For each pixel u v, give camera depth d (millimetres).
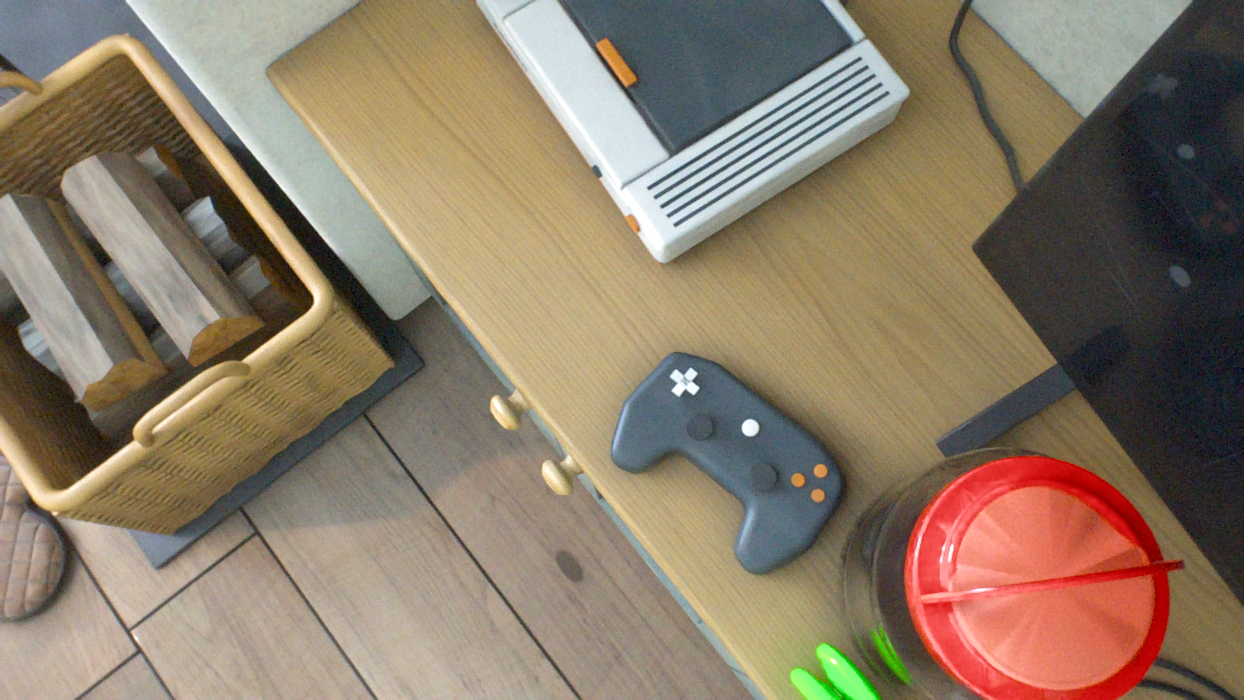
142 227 1127
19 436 1073
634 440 694
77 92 1203
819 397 726
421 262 757
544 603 1304
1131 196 516
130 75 1237
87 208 1141
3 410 1102
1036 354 732
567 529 1327
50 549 1305
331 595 1310
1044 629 504
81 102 1217
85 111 1233
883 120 750
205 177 1325
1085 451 714
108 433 1156
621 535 1324
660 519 706
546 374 733
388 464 1352
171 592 1313
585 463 717
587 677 1280
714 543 701
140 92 1275
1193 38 426
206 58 749
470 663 1286
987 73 789
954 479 551
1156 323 555
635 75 733
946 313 741
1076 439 716
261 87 816
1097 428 718
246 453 1266
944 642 515
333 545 1326
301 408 1266
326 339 1154
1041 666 499
